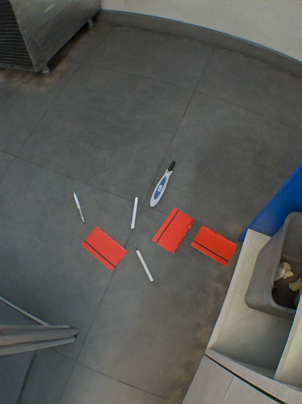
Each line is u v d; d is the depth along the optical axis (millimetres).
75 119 1204
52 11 1043
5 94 1289
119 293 936
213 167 1110
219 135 1167
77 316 904
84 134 1173
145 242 1002
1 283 939
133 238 1007
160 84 1278
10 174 1107
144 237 1009
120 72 1313
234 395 374
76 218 1035
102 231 1013
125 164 1116
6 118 1224
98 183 1087
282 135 1174
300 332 308
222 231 1015
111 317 905
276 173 1102
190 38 1422
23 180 1096
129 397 798
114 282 950
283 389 247
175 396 800
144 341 875
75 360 845
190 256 983
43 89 1286
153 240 1002
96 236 1007
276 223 768
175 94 1253
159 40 1416
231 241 996
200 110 1217
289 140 1165
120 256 981
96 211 1045
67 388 804
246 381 379
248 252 845
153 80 1288
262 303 623
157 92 1258
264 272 669
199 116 1204
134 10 1369
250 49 1328
